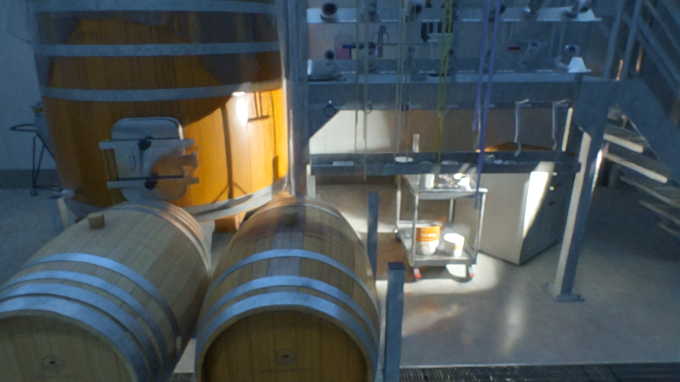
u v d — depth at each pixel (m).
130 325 1.459
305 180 2.822
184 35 2.683
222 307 1.452
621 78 2.671
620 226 4.288
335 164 2.515
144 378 1.475
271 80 3.230
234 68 2.910
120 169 2.758
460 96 2.641
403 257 3.725
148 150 2.741
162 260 1.759
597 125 2.743
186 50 2.704
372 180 5.540
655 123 2.800
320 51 5.003
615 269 3.516
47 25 2.697
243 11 2.897
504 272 3.483
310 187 4.987
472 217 3.812
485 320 2.906
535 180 3.380
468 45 5.018
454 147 5.426
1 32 4.856
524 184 3.386
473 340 2.719
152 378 1.527
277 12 4.852
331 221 1.924
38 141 5.280
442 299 3.137
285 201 2.113
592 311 2.992
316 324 1.461
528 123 5.345
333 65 2.408
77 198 3.080
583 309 3.014
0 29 4.845
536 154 2.678
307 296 1.406
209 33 2.755
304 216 1.875
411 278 3.407
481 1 4.862
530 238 3.596
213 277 1.717
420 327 2.841
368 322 1.512
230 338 1.472
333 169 2.458
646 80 5.201
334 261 1.611
